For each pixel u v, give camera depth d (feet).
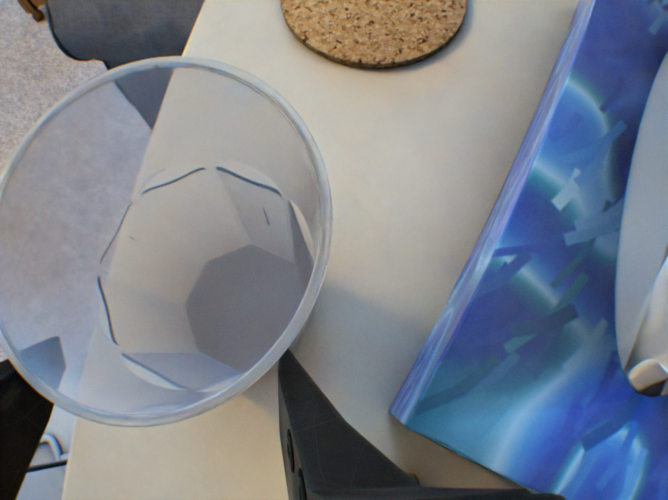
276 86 0.801
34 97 4.045
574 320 0.433
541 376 0.424
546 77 0.771
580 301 0.437
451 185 0.735
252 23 0.840
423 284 0.701
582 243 0.451
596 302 0.436
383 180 0.745
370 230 0.727
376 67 0.790
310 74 0.802
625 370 0.480
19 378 0.334
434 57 0.794
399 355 0.679
